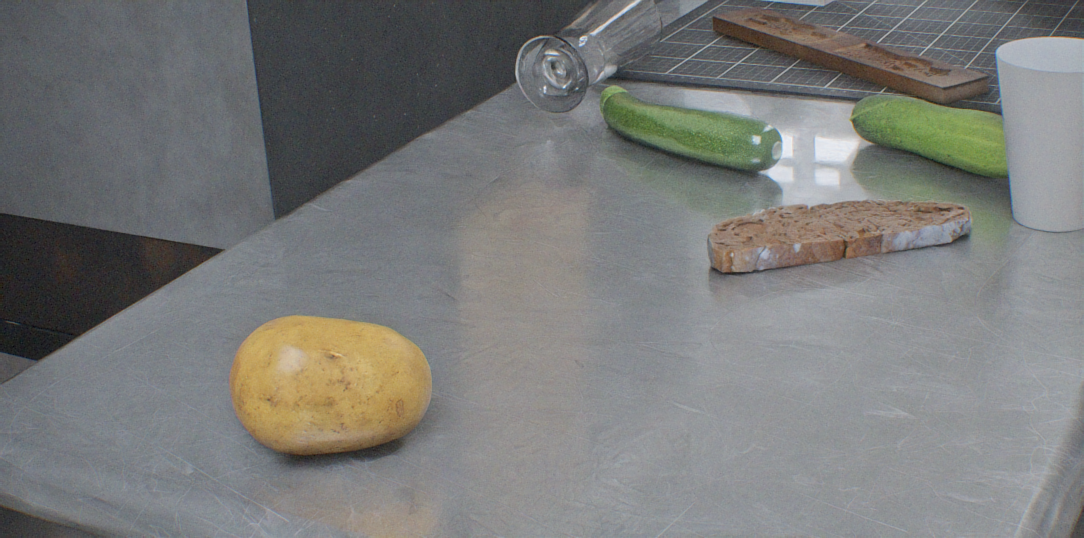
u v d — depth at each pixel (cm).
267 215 130.0
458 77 151.5
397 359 79.9
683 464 79.1
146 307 101.7
